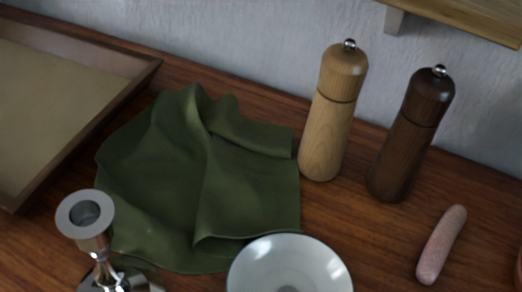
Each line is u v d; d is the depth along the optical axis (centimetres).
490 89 49.4
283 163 50.8
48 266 38.0
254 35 59.1
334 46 40.1
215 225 41.3
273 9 55.1
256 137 52.2
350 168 51.7
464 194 50.4
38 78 57.0
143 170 47.9
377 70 54.8
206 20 60.7
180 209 44.6
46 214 42.2
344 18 51.8
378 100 57.8
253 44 60.2
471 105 52.0
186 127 51.6
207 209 43.5
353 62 38.4
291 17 54.8
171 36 65.5
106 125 51.8
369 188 49.0
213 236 42.6
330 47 39.9
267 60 61.1
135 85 52.8
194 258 40.7
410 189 47.9
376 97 57.6
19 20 62.4
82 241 26.7
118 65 58.5
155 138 47.9
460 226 44.2
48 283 36.8
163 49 68.0
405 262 42.8
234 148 50.8
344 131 44.4
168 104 54.1
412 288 40.6
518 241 45.8
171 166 48.7
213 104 57.1
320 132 44.4
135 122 53.0
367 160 53.0
